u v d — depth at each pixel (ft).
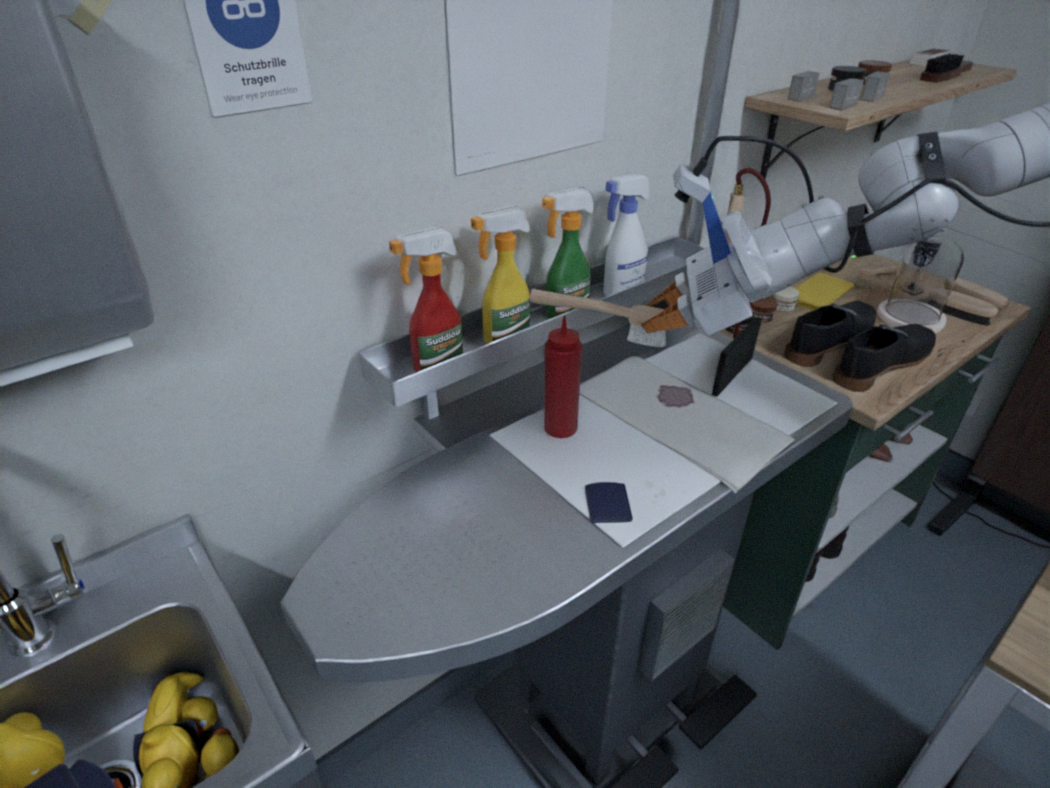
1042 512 6.835
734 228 2.343
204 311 2.845
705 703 5.065
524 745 5.174
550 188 3.734
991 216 6.472
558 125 3.547
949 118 6.453
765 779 5.070
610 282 4.067
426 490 3.259
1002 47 5.940
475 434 3.610
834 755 5.215
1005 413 6.637
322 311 3.196
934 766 3.097
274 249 2.911
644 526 3.055
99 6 2.173
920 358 4.871
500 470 3.375
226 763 2.706
